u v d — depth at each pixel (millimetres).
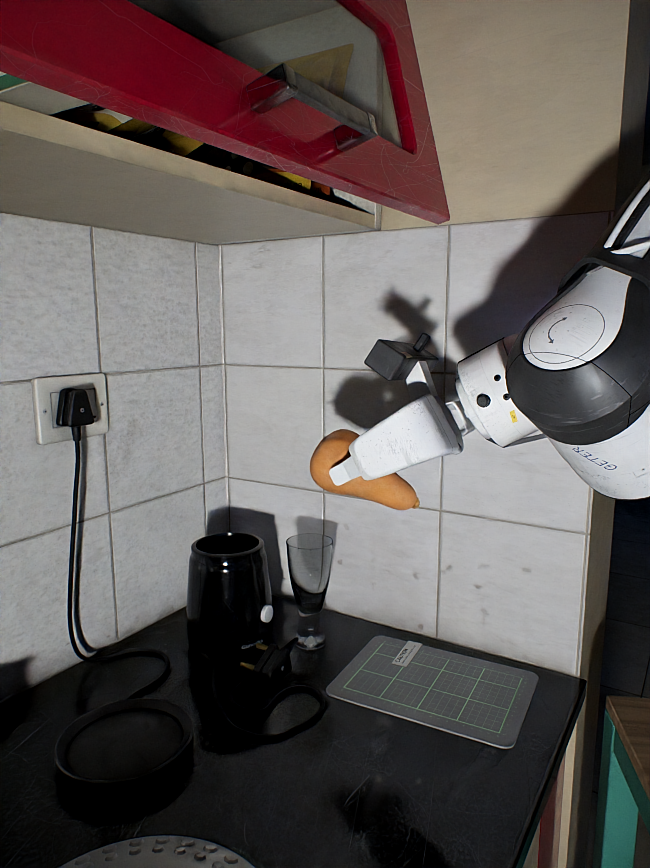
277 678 843
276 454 1070
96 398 874
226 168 869
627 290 414
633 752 650
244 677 858
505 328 839
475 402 550
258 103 493
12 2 335
